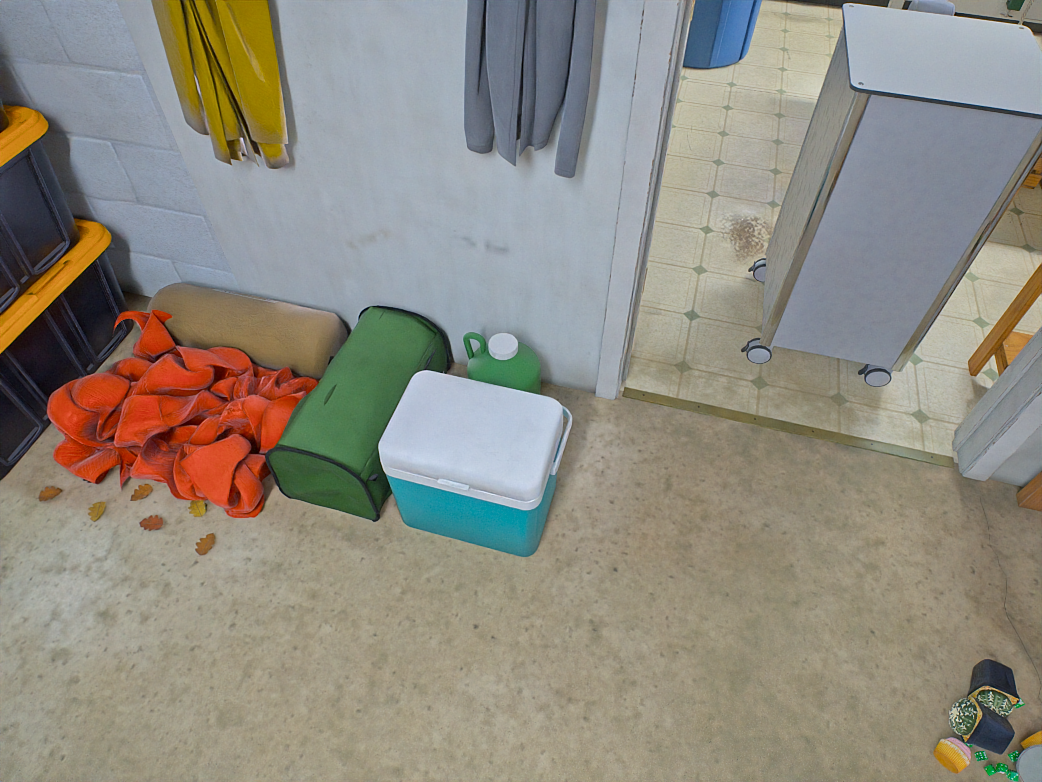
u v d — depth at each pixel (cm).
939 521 170.0
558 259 162.7
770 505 173.4
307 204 172.2
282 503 174.6
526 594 158.9
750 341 202.3
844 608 156.0
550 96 122.7
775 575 161.3
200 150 168.3
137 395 172.5
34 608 156.6
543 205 152.0
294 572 162.6
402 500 158.8
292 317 190.7
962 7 219.9
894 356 187.1
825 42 343.7
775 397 195.7
